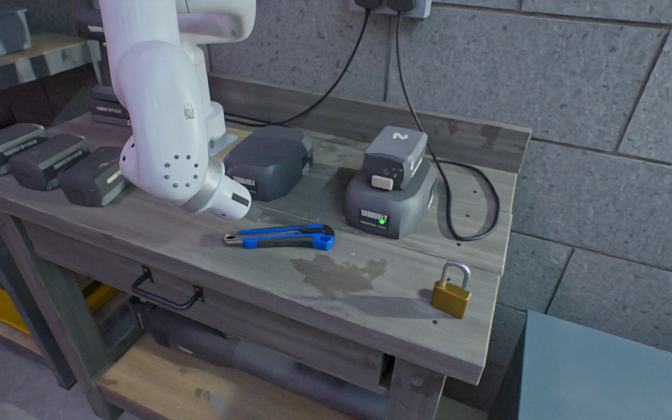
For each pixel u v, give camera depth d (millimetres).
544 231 939
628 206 841
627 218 854
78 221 695
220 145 863
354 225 692
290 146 794
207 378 1176
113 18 455
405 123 897
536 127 834
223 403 1118
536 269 996
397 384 619
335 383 1070
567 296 999
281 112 1006
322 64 948
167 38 476
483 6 766
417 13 777
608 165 817
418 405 624
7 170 807
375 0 772
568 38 738
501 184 822
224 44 1022
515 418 683
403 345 526
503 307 1089
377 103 904
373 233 686
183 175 464
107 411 1230
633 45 707
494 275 614
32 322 1177
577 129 807
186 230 682
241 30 692
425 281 601
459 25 797
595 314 994
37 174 741
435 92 879
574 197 875
